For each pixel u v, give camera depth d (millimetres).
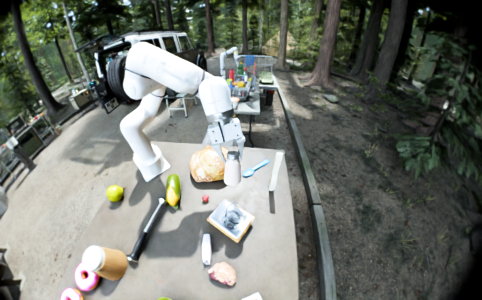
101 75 2642
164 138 2445
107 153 2192
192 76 306
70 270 270
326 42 3649
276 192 540
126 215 466
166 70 290
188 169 642
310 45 5622
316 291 824
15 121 1615
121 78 1804
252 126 2635
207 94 318
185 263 360
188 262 363
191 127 2679
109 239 389
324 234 1094
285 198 518
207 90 314
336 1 2663
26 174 1724
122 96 2007
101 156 2136
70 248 966
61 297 173
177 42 3734
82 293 229
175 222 458
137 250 356
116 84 1790
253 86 1990
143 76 311
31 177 1674
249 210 490
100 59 2534
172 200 477
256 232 430
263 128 2572
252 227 443
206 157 560
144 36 2444
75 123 3400
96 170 1881
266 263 358
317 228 1151
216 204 511
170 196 482
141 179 600
